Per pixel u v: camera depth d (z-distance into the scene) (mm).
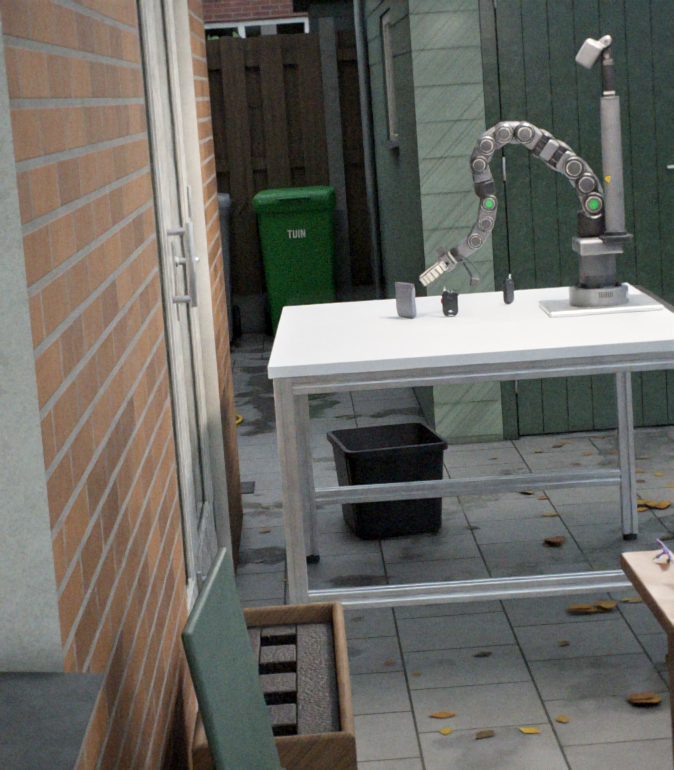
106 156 2674
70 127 2270
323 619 3369
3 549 1862
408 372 4383
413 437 6241
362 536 5888
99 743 2117
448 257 5051
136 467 2778
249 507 6482
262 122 11162
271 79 11073
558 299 5179
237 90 11077
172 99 5020
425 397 7823
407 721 4177
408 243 8208
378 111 10179
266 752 2445
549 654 4590
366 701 4334
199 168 5232
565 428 7365
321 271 10705
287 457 4425
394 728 4137
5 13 1813
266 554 5797
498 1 7099
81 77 2429
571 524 5907
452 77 7135
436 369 4382
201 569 4637
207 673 2151
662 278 7283
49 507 1864
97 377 2361
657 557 2591
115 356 2596
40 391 1860
